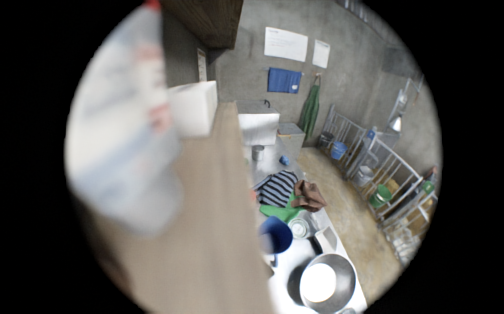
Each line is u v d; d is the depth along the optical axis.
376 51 1.186
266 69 1.404
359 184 1.311
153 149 0.060
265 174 0.686
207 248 0.063
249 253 0.063
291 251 0.364
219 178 0.114
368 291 0.448
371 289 0.450
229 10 0.221
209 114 0.181
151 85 0.074
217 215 0.084
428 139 0.785
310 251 0.356
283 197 0.552
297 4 0.818
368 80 1.647
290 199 0.555
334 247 0.345
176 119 0.149
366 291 0.459
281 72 1.436
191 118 0.155
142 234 0.057
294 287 0.254
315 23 1.012
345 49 1.264
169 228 0.069
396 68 1.071
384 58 1.238
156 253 0.052
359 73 1.555
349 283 0.194
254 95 1.707
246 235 0.073
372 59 1.323
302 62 1.441
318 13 0.890
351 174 1.789
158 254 0.052
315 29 1.080
